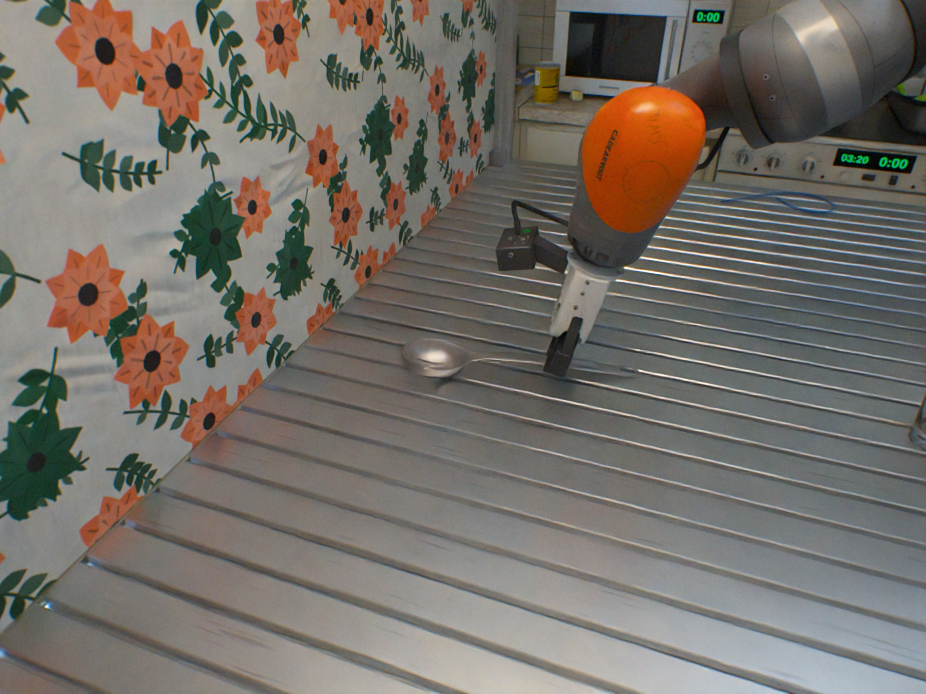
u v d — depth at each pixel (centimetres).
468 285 117.8
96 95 60.2
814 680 58.0
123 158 64.3
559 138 205.6
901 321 107.0
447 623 62.7
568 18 202.3
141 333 70.8
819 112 67.0
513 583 66.3
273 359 95.1
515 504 75.0
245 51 77.4
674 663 59.4
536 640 61.2
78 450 66.0
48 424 62.2
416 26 116.9
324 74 93.3
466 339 104.2
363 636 61.6
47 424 62.1
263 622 63.3
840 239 132.6
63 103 57.3
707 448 82.5
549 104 206.0
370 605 65.0
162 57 66.3
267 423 86.6
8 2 51.4
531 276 120.0
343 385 93.3
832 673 58.6
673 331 104.7
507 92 161.9
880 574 67.7
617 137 70.5
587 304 83.3
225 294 82.4
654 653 60.2
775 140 73.4
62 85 56.9
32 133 55.3
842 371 96.5
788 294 114.8
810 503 75.0
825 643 61.0
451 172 146.2
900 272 121.5
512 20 152.9
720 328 105.5
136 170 66.0
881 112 195.4
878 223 139.0
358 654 60.2
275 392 92.1
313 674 58.6
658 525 72.4
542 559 68.8
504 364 97.5
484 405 89.6
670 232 135.6
